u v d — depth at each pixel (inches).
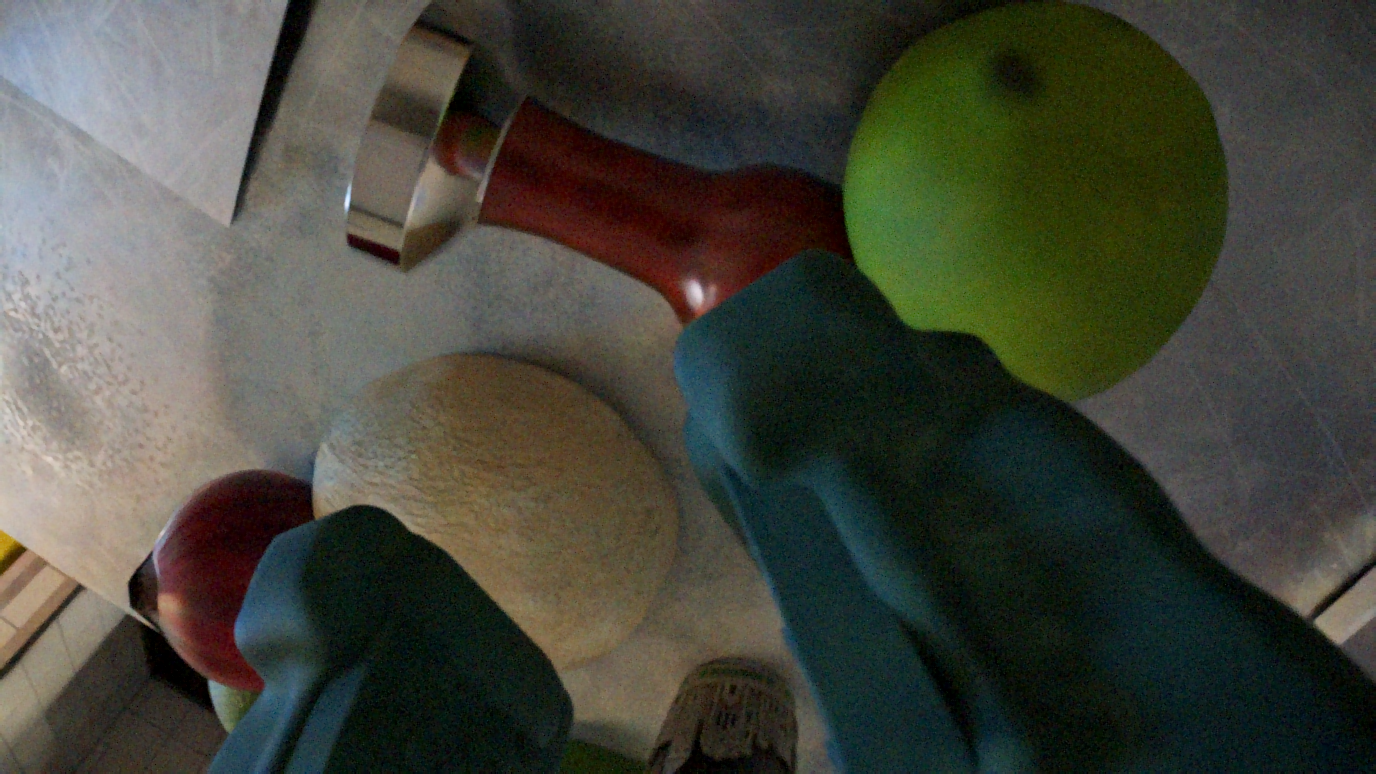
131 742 94.35
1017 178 3.67
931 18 5.43
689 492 8.80
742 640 9.80
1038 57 3.65
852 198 4.78
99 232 10.01
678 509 8.99
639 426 8.55
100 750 92.17
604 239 5.92
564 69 6.77
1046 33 3.76
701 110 6.54
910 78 4.24
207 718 100.15
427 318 8.79
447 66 5.15
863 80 5.90
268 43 7.29
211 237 9.32
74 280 10.74
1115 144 3.45
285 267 9.13
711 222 5.65
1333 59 4.14
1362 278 4.78
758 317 2.01
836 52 5.86
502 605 8.07
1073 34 3.69
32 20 8.27
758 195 5.54
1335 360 5.22
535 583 7.84
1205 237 3.47
